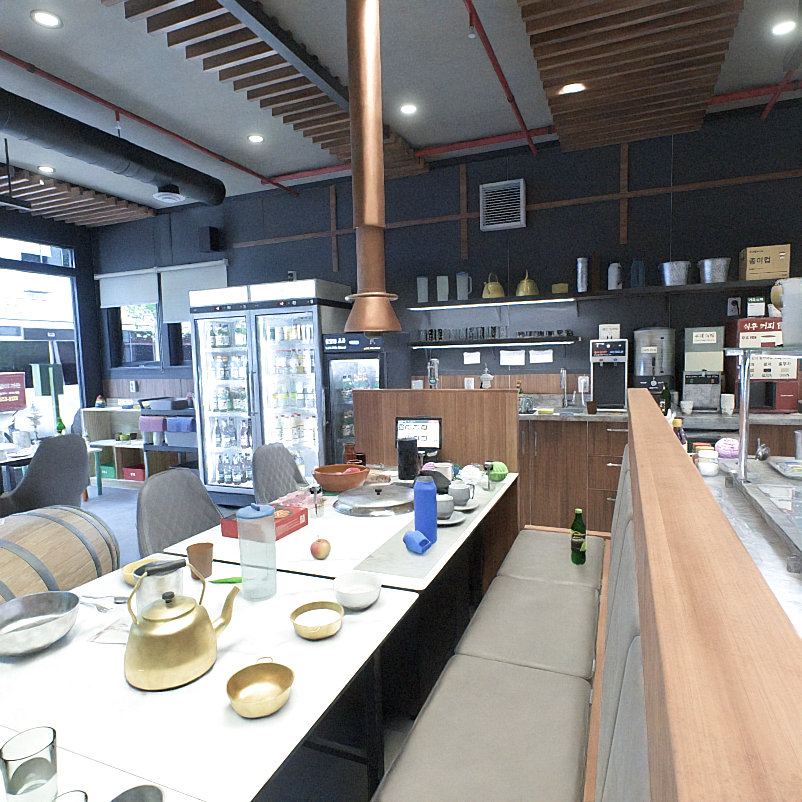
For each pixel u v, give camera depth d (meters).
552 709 1.323
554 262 4.106
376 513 2.023
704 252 3.723
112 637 1.182
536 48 2.657
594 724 1.289
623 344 3.596
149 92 3.110
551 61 2.742
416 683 1.909
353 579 1.362
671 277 3.628
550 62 2.744
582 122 3.447
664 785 0.367
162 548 2.076
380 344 4.066
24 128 2.924
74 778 0.786
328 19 2.484
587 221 3.990
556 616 1.790
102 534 2.681
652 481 0.751
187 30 2.436
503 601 1.902
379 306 2.051
